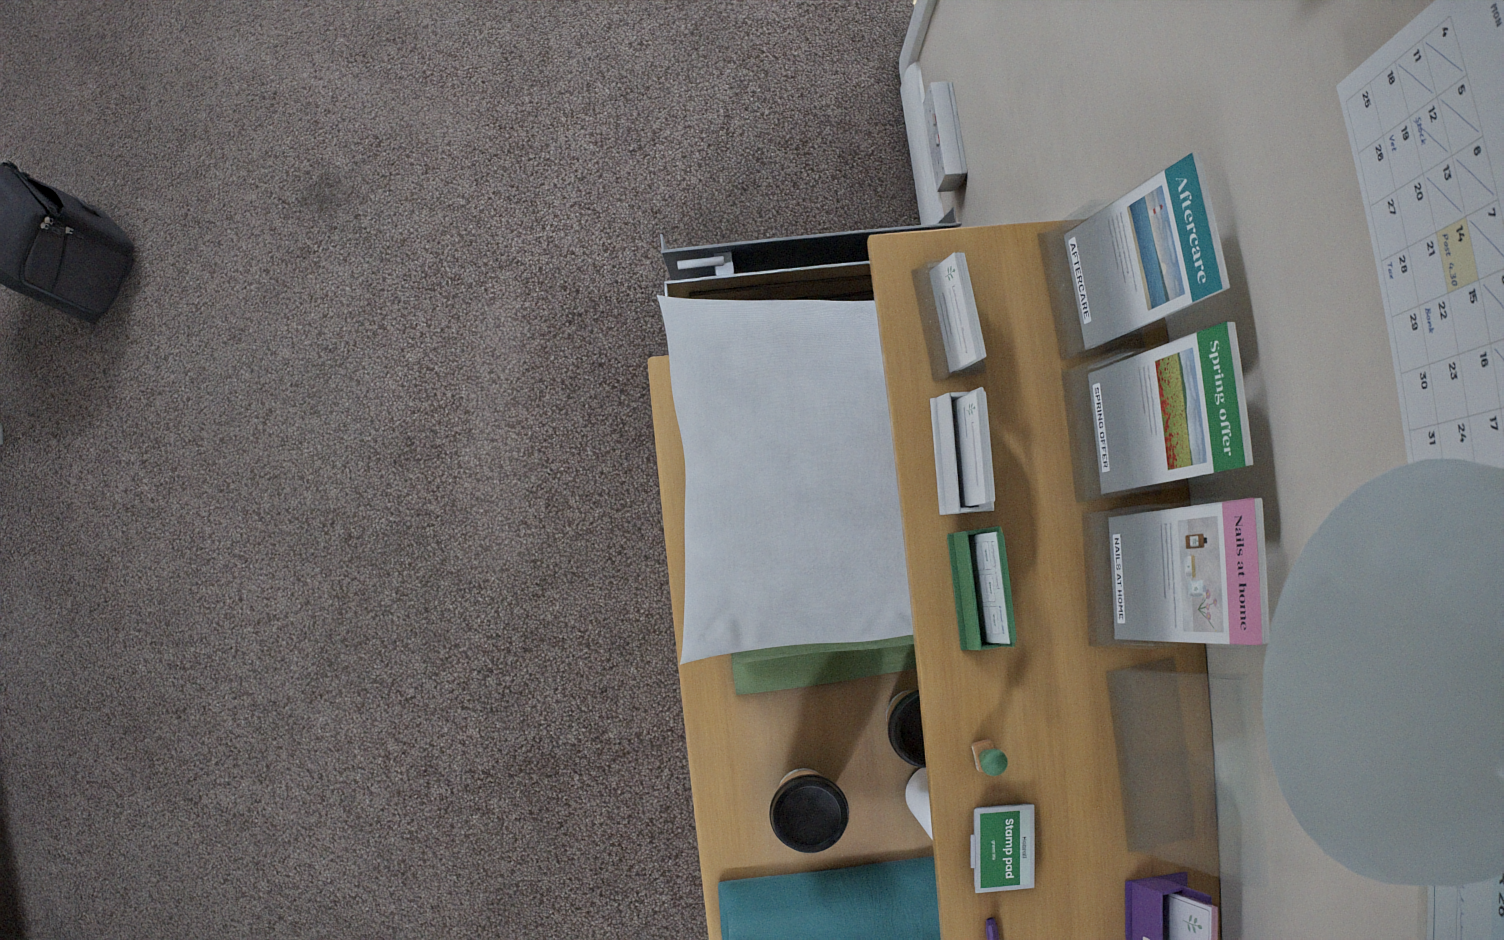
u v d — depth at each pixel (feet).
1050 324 3.308
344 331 6.750
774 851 4.774
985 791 3.188
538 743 6.528
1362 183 1.964
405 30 6.926
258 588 6.613
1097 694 3.211
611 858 6.466
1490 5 1.459
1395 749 1.131
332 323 6.755
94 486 6.672
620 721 6.539
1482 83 1.527
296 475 6.673
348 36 6.927
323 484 6.667
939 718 3.208
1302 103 2.291
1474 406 1.692
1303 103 2.287
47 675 6.564
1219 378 2.655
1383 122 1.850
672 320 4.180
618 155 6.837
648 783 6.506
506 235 6.796
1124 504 3.260
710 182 6.819
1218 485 3.055
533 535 6.636
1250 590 2.585
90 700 6.550
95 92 6.916
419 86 6.889
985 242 3.330
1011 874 3.122
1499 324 1.593
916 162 6.674
